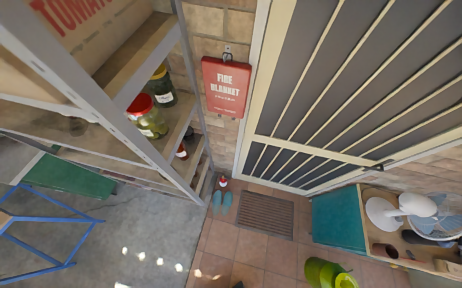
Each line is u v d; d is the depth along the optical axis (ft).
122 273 4.604
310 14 1.326
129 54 1.195
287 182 5.136
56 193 5.595
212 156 4.679
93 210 5.376
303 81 1.876
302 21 1.380
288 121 2.556
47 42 0.623
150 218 5.321
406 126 2.077
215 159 4.788
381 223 3.182
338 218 4.043
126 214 5.353
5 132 2.482
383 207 3.291
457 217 2.212
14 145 3.259
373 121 2.138
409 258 2.973
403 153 2.497
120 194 5.657
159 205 5.528
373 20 1.263
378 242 3.082
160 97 2.077
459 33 1.208
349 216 3.696
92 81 0.826
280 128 2.765
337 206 4.186
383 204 3.341
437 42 1.284
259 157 3.977
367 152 2.709
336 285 3.605
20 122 2.088
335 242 3.950
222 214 5.398
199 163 4.417
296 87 1.937
